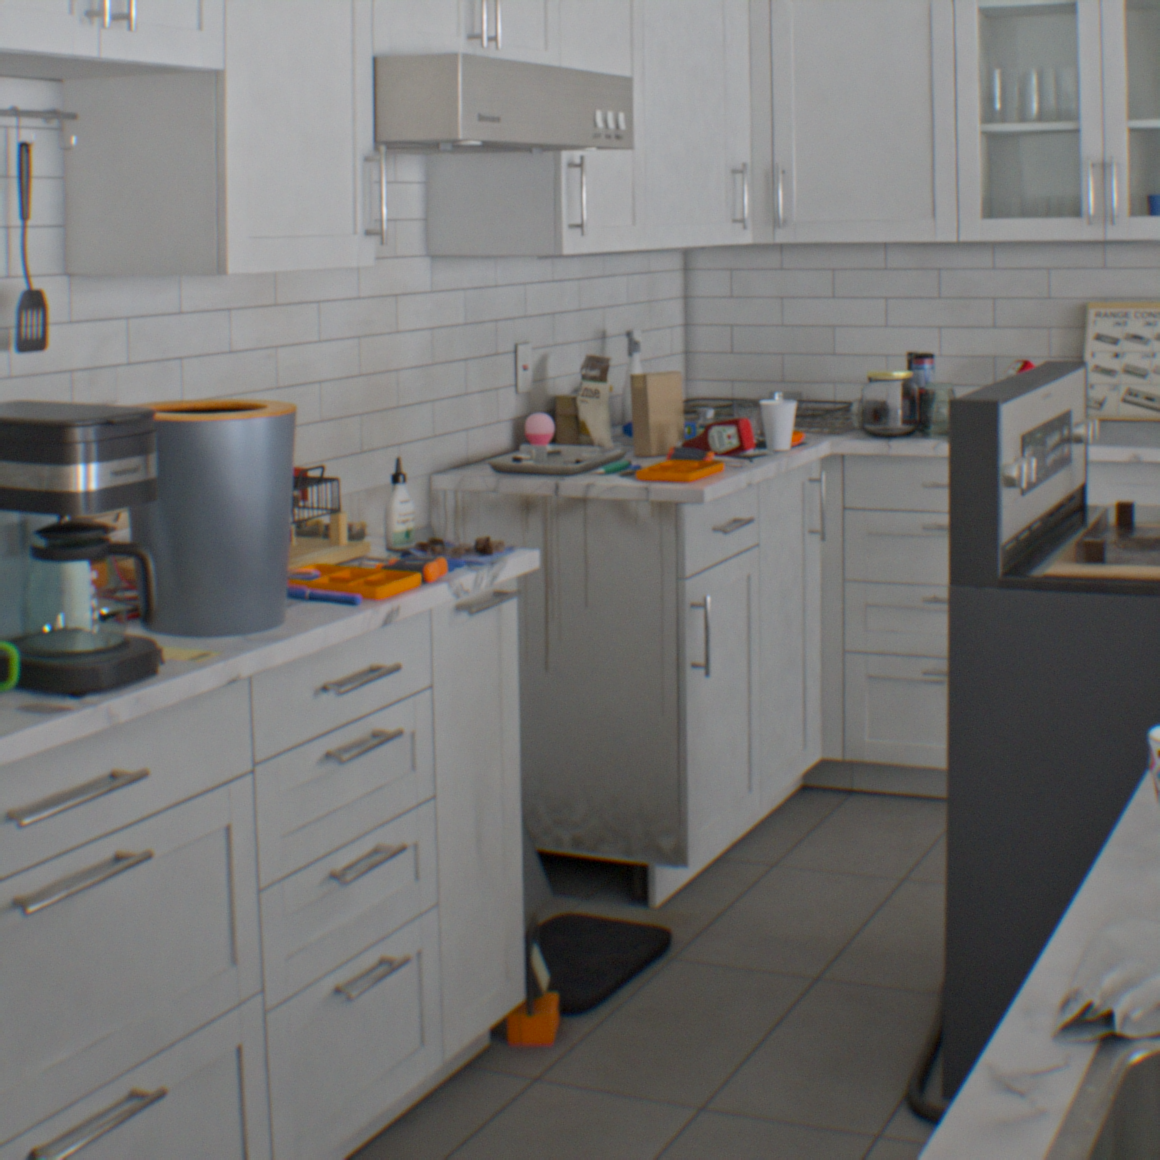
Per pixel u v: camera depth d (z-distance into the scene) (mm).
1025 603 2965
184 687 2375
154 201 3080
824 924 3918
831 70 5126
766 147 5189
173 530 2595
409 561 3015
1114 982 1306
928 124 5018
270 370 3697
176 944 2416
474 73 3423
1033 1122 1142
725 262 5581
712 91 4975
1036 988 1359
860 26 5094
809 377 5476
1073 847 2925
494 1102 3096
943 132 4993
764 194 5190
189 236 3051
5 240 3020
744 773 4343
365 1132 2937
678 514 4022
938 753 4702
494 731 3243
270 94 3156
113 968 2296
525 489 4163
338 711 2782
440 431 4300
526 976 3331
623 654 4067
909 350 5359
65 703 2225
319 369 3856
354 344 3979
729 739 4258
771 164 5182
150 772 2373
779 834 4528
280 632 2635
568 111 3772
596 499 4096
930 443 4679
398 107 3420
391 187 4128
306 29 3257
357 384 3986
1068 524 3440
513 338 4634
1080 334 5168
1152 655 2883
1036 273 5218
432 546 3236
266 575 2643
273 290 3714
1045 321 5207
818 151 5138
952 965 3000
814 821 4621
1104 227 4828
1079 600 2930
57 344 3131
